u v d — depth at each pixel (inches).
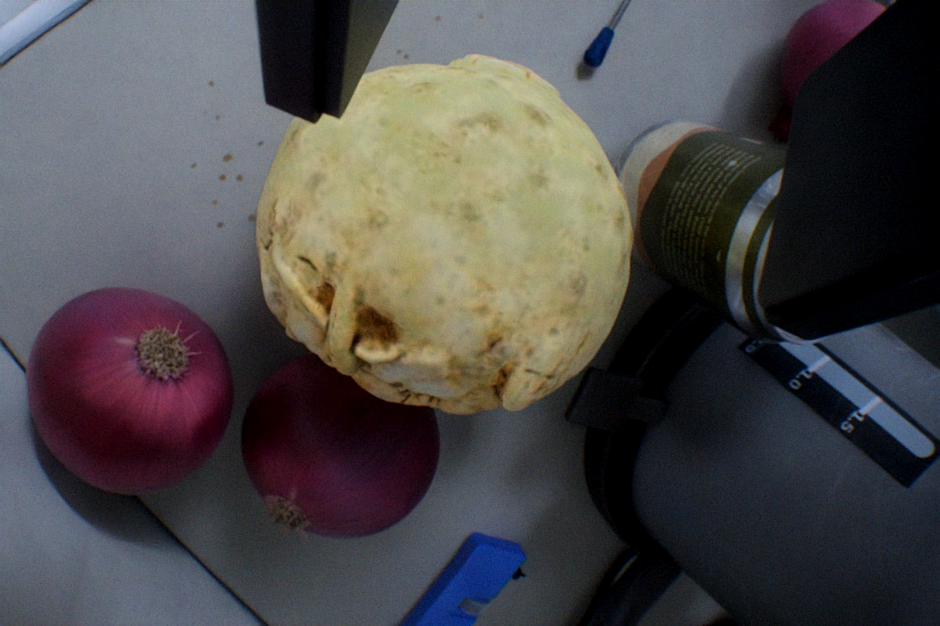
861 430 8.81
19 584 8.16
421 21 11.49
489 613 14.74
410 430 10.27
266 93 2.83
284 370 11.07
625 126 12.45
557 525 14.36
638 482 12.60
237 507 13.04
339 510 9.98
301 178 8.44
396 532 13.72
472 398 8.52
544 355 7.90
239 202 11.72
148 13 10.82
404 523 13.70
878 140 2.29
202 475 12.77
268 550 13.39
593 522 14.53
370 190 7.92
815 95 2.95
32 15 12.18
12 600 7.80
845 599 7.51
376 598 14.10
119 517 11.86
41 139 11.00
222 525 13.10
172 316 10.18
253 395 11.38
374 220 7.78
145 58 10.97
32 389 9.63
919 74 2.10
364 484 9.89
